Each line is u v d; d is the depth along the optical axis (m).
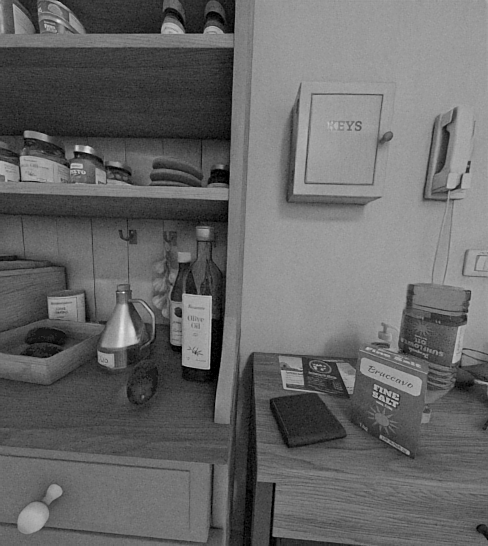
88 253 0.565
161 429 0.243
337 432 0.315
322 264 0.563
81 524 0.262
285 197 0.546
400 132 0.515
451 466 0.284
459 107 0.459
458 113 0.460
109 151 0.530
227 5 0.390
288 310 0.583
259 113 0.525
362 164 0.456
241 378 0.614
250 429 0.589
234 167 0.294
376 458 0.291
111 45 0.286
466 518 0.273
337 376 0.482
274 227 0.557
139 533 0.260
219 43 0.280
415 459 0.292
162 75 0.330
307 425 0.324
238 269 0.312
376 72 0.502
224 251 0.548
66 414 0.259
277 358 0.556
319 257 0.561
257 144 0.534
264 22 0.500
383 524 0.280
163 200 0.323
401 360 0.309
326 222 0.549
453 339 0.309
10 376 0.318
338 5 0.489
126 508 0.253
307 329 0.587
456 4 0.478
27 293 0.463
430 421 0.362
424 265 0.551
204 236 0.317
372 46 0.495
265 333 0.594
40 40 0.289
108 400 0.286
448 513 0.273
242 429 0.634
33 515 0.223
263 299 0.582
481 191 0.523
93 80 0.346
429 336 0.326
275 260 0.567
